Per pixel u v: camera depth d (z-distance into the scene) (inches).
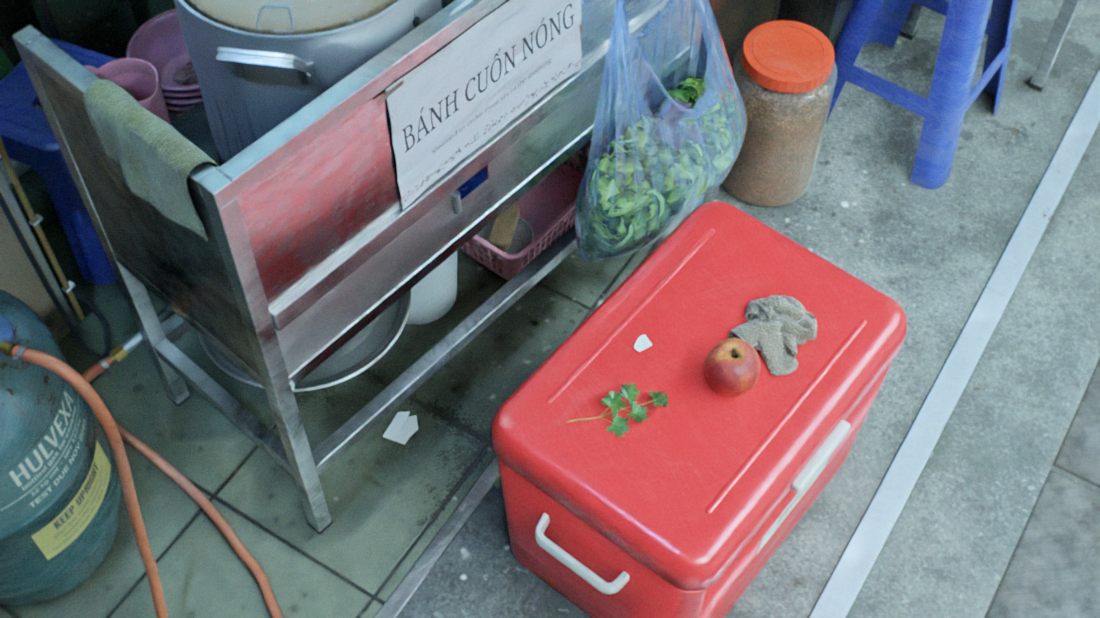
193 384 72.19
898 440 77.23
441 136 59.88
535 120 65.53
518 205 88.19
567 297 83.75
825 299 65.85
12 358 54.20
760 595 71.28
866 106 94.13
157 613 67.53
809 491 69.86
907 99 85.86
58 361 54.53
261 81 54.86
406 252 63.65
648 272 66.89
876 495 74.83
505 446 61.42
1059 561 72.55
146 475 75.69
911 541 73.24
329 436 77.33
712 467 59.99
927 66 96.71
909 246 86.22
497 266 83.31
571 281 84.39
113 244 65.35
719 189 89.22
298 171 53.22
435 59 56.08
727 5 80.91
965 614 70.58
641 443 60.76
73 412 63.59
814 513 74.31
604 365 63.40
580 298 83.56
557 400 62.18
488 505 74.60
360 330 64.25
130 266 65.60
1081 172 90.32
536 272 76.59
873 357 63.87
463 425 77.84
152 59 91.71
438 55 56.09
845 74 87.72
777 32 81.84
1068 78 96.04
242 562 72.39
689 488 59.33
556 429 61.21
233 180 50.07
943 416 78.06
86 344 81.30
